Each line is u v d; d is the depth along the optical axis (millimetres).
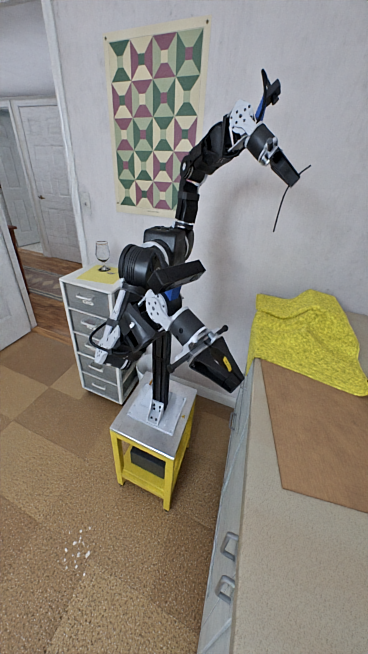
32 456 1306
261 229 1087
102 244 1274
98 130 1173
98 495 1168
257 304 1057
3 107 3257
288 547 358
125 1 912
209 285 1320
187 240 758
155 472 1110
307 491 421
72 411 1564
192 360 361
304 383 649
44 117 3080
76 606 868
